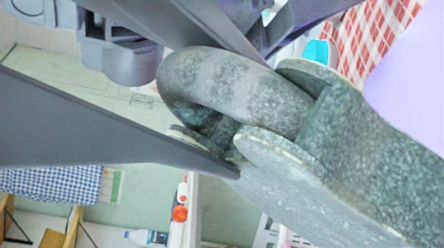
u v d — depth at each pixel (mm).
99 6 150
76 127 112
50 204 2855
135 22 149
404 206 122
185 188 2477
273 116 118
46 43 3458
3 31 3415
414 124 366
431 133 341
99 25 458
